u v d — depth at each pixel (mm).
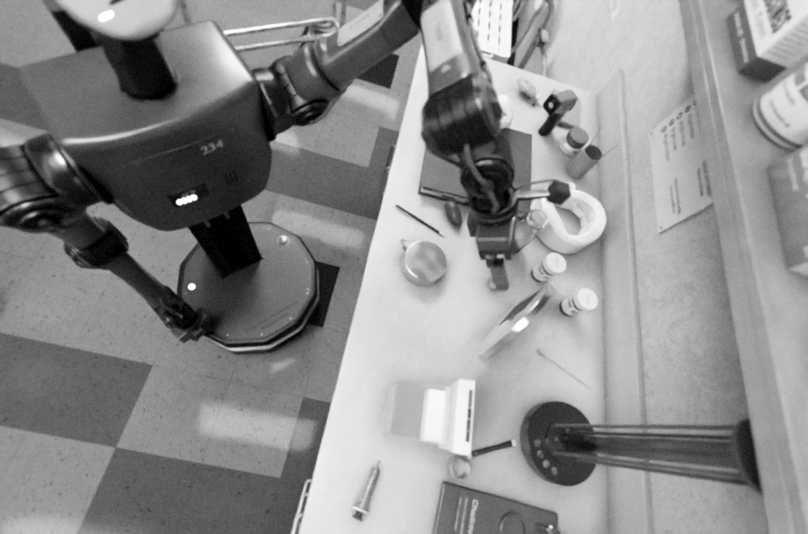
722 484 589
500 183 460
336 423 729
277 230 1533
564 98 977
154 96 537
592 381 868
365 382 767
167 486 1366
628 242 912
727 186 447
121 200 616
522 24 2491
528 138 1058
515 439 785
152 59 497
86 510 1298
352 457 713
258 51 2187
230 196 743
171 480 1375
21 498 1276
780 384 345
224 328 1356
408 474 721
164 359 1513
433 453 744
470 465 749
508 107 1013
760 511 532
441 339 832
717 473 439
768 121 492
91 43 569
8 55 1863
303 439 1508
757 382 363
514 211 524
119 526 1300
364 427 736
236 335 1356
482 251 550
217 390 1511
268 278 1454
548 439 752
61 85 520
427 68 470
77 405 1401
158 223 702
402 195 949
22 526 1251
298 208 1873
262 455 1460
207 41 598
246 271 1447
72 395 1409
